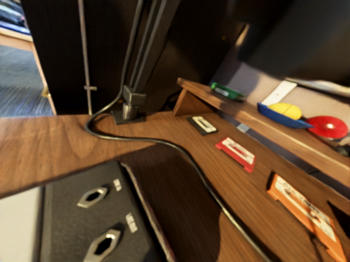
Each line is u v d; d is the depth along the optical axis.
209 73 0.390
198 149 0.200
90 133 0.142
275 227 0.124
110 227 0.056
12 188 0.079
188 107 0.298
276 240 0.112
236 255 0.091
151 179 0.121
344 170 0.090
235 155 0.216
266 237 0.111
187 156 0.168
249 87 0.370
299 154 0.109
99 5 0.144
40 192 0.059
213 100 0.177
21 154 0.098
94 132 0.144
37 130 0.123
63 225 0.052
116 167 0.084
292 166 0.279
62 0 0.126
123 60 0.203
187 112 0.314
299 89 0.284
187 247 0.085
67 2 0.129
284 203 0.152
